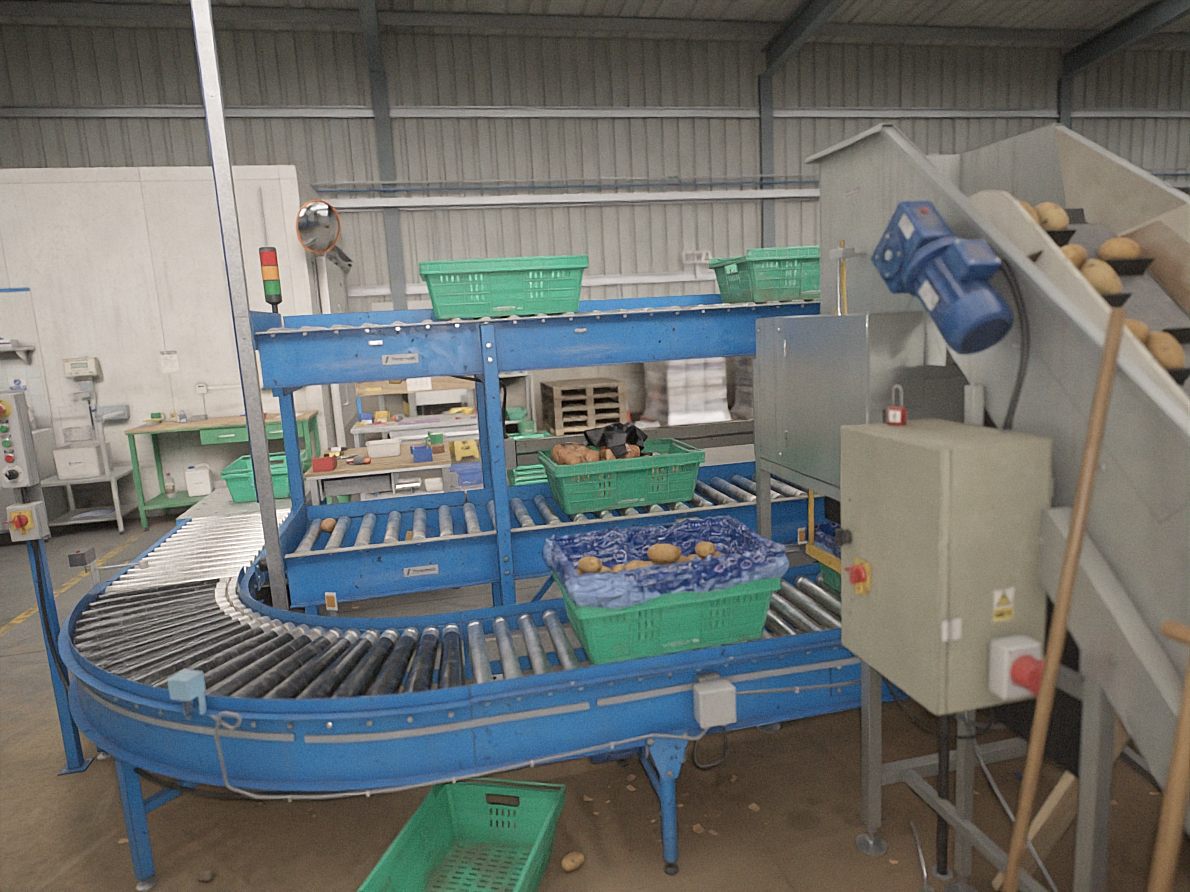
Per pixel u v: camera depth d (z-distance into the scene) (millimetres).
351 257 10625
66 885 2247
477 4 9783
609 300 3203
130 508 6762
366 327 2537
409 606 4371
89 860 2351
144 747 2131
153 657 2328
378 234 10663
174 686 1931
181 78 9877
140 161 9889
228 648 2410
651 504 2966
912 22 11263
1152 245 1881
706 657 2101
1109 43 11665
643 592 2047
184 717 2033
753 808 2413
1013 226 1811
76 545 6175
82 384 6672
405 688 2048
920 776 2198
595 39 10914
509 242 11067
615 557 2428
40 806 2646
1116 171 2007
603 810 2447
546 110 10905
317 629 2481
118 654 2400
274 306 2965
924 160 1912
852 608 1891
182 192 6733
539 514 3272
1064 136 2117
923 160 1912
